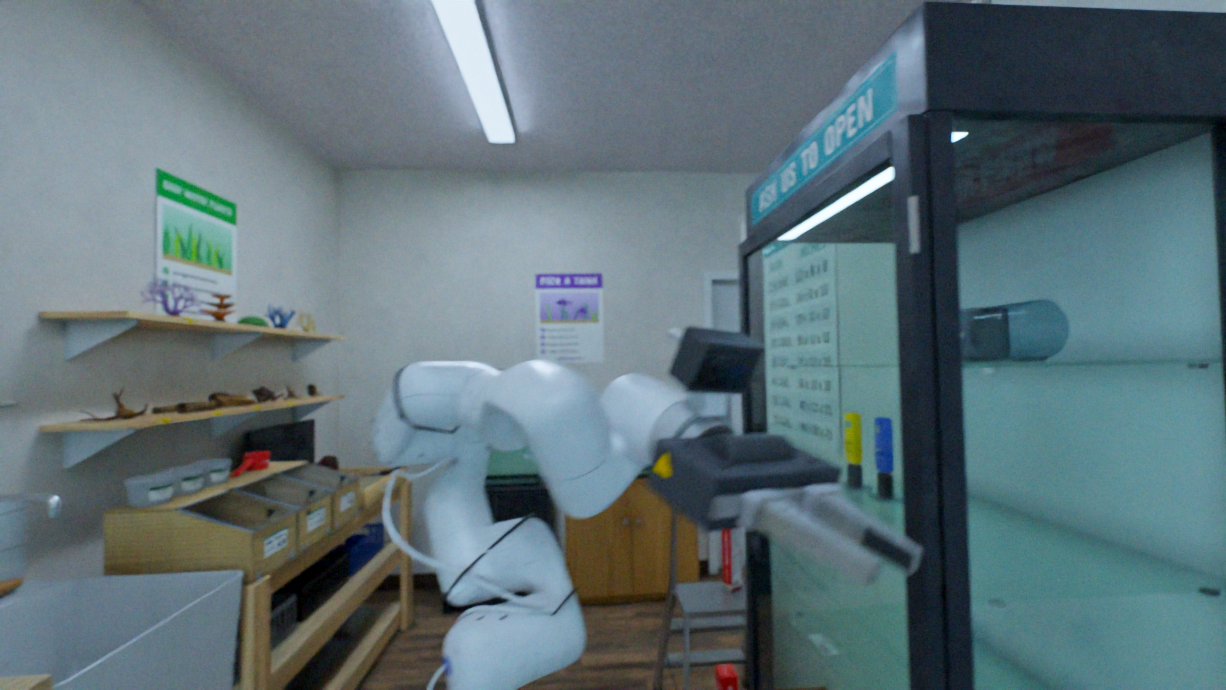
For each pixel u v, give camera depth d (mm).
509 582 688
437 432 725
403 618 2861
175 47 2058
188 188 2105
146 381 1895
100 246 1722
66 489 1596
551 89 2496
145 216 1902
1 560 1409
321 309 3181
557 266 3528
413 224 3463
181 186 2068
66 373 1601
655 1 1902
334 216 3369
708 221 3618
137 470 1851
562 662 651
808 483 388
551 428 441
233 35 2050
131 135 1848
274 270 2699
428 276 3460
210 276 2222
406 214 3461
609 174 3574
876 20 2032
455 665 595
